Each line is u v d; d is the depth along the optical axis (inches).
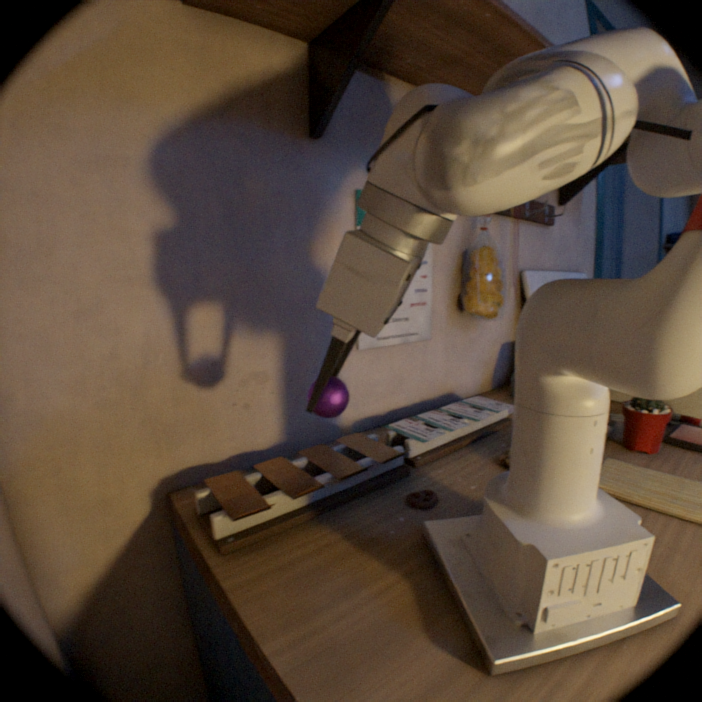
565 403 11.77
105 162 17.55
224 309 22.39
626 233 85.48
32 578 17.11
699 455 23.56
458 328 36.51
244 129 21.68
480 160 8.43
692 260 7.72
